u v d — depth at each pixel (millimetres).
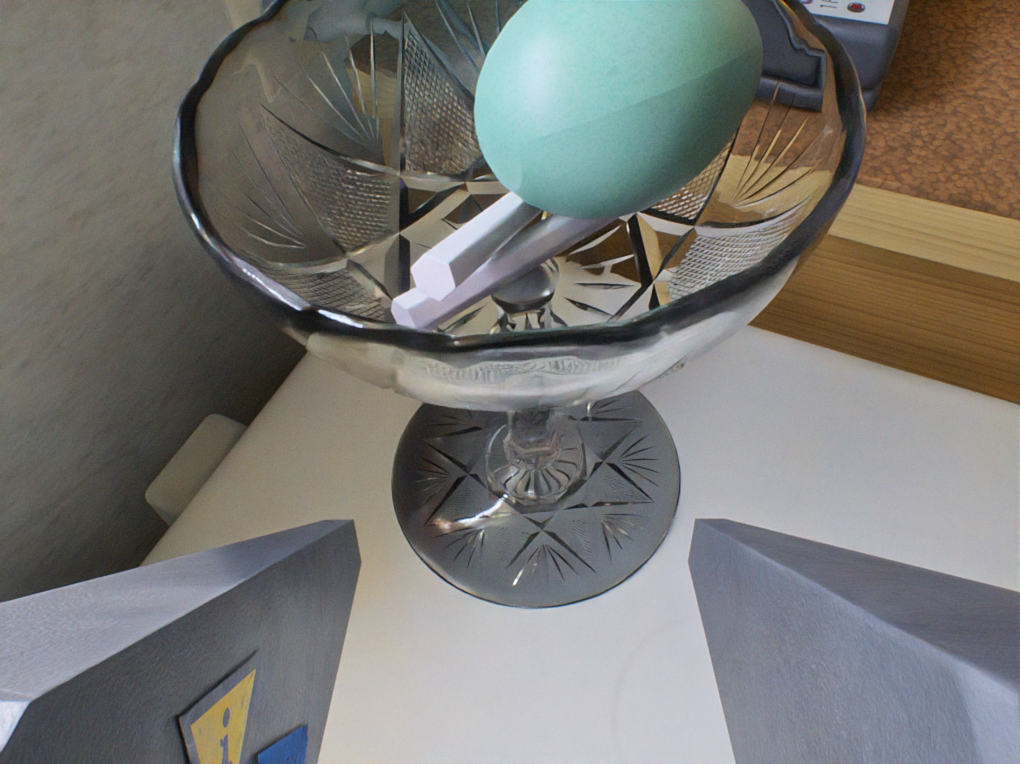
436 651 283
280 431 346
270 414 353
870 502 308
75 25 310
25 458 353
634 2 172
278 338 501
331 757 264
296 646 100
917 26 418
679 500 313
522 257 206
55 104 313
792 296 435
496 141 185
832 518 305
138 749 59
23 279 324
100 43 322
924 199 345
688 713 265
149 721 61
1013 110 370
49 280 335
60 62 309
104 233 354
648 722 264
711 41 177
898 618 65
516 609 291
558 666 277
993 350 402
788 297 437
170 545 317
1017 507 303
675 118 176
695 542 133
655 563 298
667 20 172
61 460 372
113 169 347
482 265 201
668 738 260
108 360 379
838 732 73
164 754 63
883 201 353
